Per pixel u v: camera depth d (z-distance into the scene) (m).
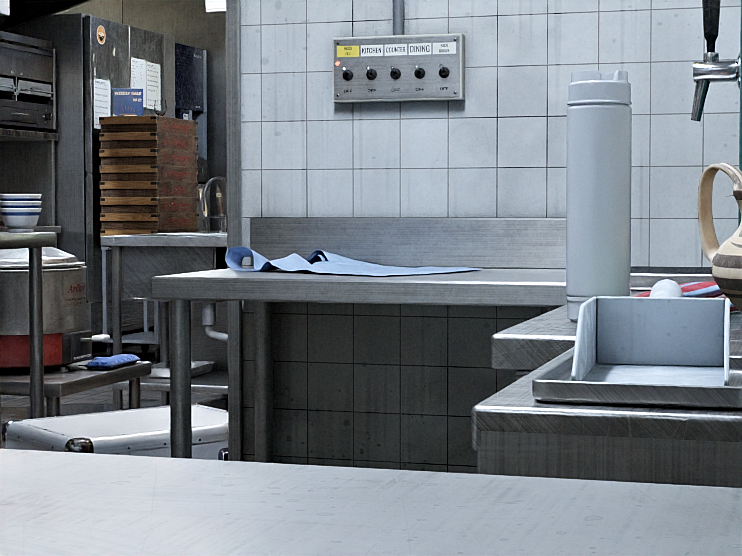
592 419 0.907
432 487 0.387
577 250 1.568
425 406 2.976
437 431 2.971
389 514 0.353
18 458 0.431
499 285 2.410
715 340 1.070
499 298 2.411
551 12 2.864
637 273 2.161
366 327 3.004
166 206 8.685
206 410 3.555
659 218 2.822
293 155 3.033
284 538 0.328
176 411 2.613
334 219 2.994
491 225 2.900
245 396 3.089
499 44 2.897
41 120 8.549
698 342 1.073
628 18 2.822
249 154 3.061
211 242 5.829
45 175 8.788
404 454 2.993
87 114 8.692
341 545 0.321
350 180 2.999
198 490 0.383
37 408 4.113
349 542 0.324
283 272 2.751
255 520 0.346
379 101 2.955
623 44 2.827
